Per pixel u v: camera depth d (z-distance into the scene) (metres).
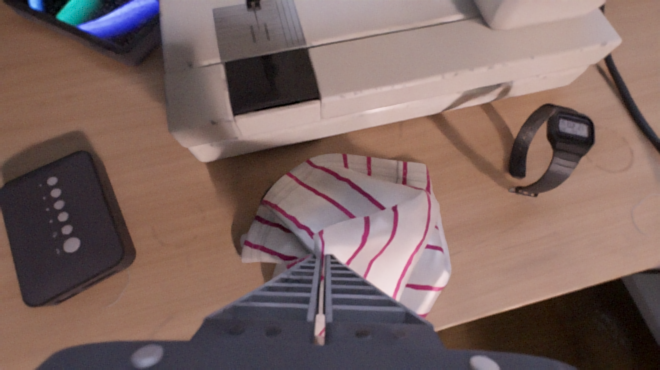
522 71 0.260
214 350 0.065
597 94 0.320
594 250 0.262
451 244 0.261
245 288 0.245
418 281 0.232
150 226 0.260
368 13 0.260
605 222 0.271
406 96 0.251
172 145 0.288
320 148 0.290
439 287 0.230
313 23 0.254
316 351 0.066
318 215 0.240
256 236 0.247
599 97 0.318
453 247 0.260
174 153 0.285
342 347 0.068
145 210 0.265
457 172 0.285
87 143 0.287
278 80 0.253
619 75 0.317
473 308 0.243
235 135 0.241
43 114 0.297
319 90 0.232
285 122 0.242
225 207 0.268
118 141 0.288
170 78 0.232
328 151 0.289
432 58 0.244
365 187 0.250
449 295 0.246
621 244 0.264
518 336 0.920
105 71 0.316
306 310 0.099
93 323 0.233
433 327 0.089
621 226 0.270
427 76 0.238
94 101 0.303
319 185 0.258
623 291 0.972
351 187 0.250
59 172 0.254
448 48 0.248
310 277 0.129
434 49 0.247
